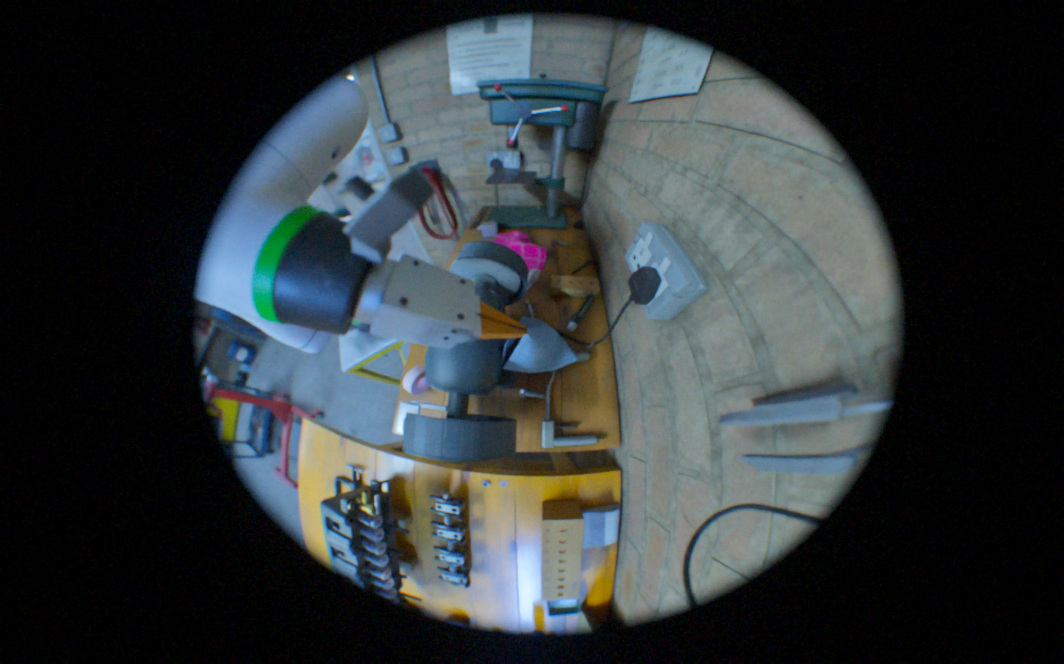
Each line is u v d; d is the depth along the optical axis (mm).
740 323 128
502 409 356
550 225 682
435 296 142
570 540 164
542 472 310
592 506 251
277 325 200
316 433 238
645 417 275
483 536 196
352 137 57
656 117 163
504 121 320
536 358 304
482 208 796
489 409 354
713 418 143
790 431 60
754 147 62
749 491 66
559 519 191
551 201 641
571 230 710
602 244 542
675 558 78
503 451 185
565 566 129
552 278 500
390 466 252
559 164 492
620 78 189
